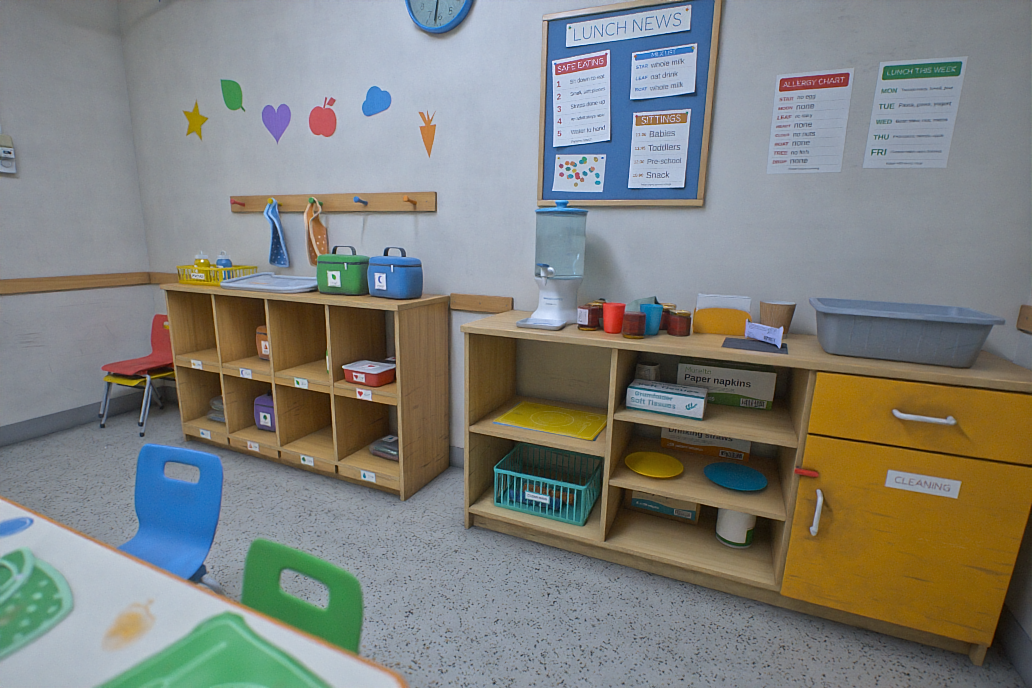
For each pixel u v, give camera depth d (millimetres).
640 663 1256
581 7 1727
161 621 703
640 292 1837
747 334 1519
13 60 2281
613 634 1349
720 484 1518
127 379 2586
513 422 1780
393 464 2100
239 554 1645
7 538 878
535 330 1591
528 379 2071
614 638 1335
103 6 2581
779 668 1246
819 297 1613
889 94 1439
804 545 1353
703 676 1220
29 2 2306
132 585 773
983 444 1149
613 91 1728
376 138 2155
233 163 2516
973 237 1427
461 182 2037
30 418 2494
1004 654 1292
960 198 1421
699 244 1726
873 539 1282
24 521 931
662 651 1295
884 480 1246
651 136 1707
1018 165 1357
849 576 1322
